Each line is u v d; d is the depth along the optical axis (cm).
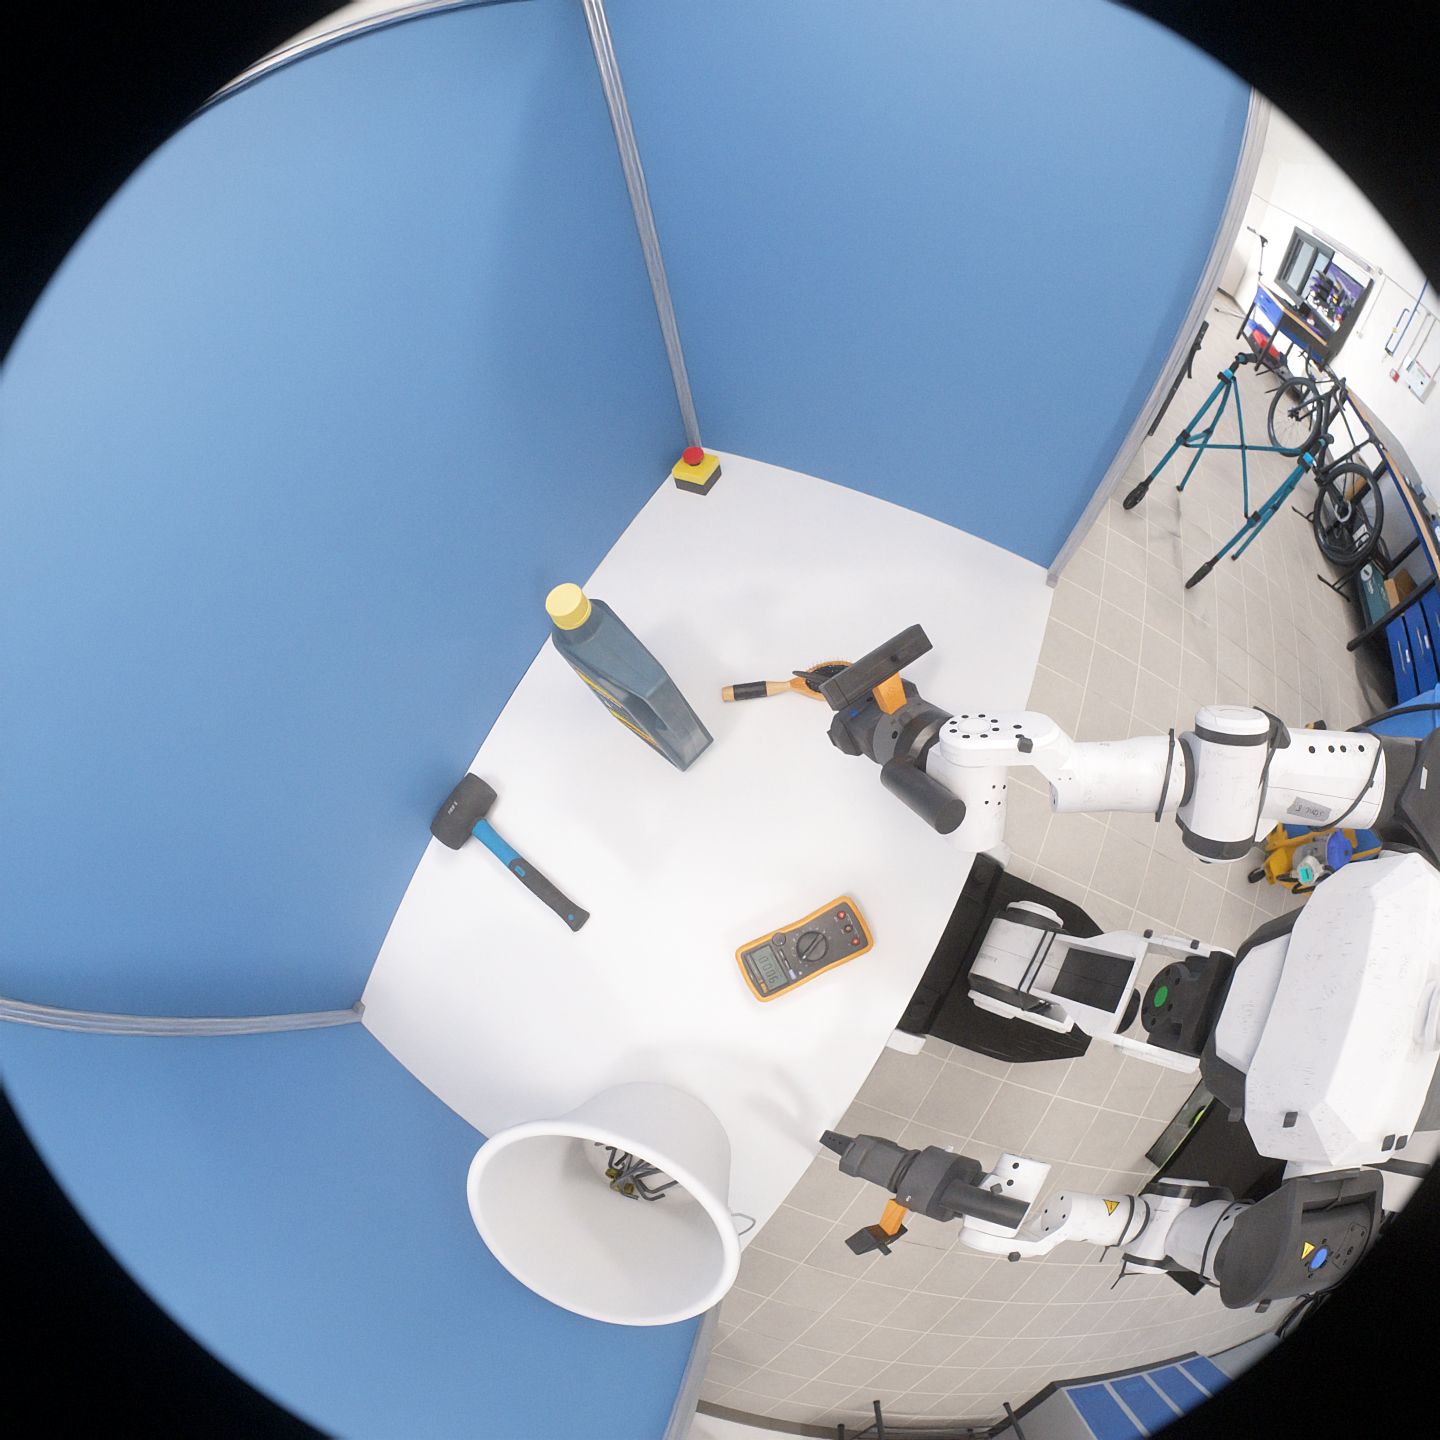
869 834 71.3
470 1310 22.9
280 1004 49.3
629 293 60.2
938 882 67.9
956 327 51.5
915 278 47.3
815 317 60.5
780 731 77.7
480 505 59.9
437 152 21.4
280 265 18.2
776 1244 99.6
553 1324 26.4
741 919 69.1
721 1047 63.1
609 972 68.0
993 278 41.7
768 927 68.4
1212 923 115.3
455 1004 67.4
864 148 31.4
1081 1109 103.3
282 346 24.3
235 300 16.6
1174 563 161.4
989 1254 87.6
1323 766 23.6
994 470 70.9
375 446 40.9
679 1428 13.6
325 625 45.4
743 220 47.8
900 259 45.5
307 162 11.4
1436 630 62.5
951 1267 88.0
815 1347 78.5
